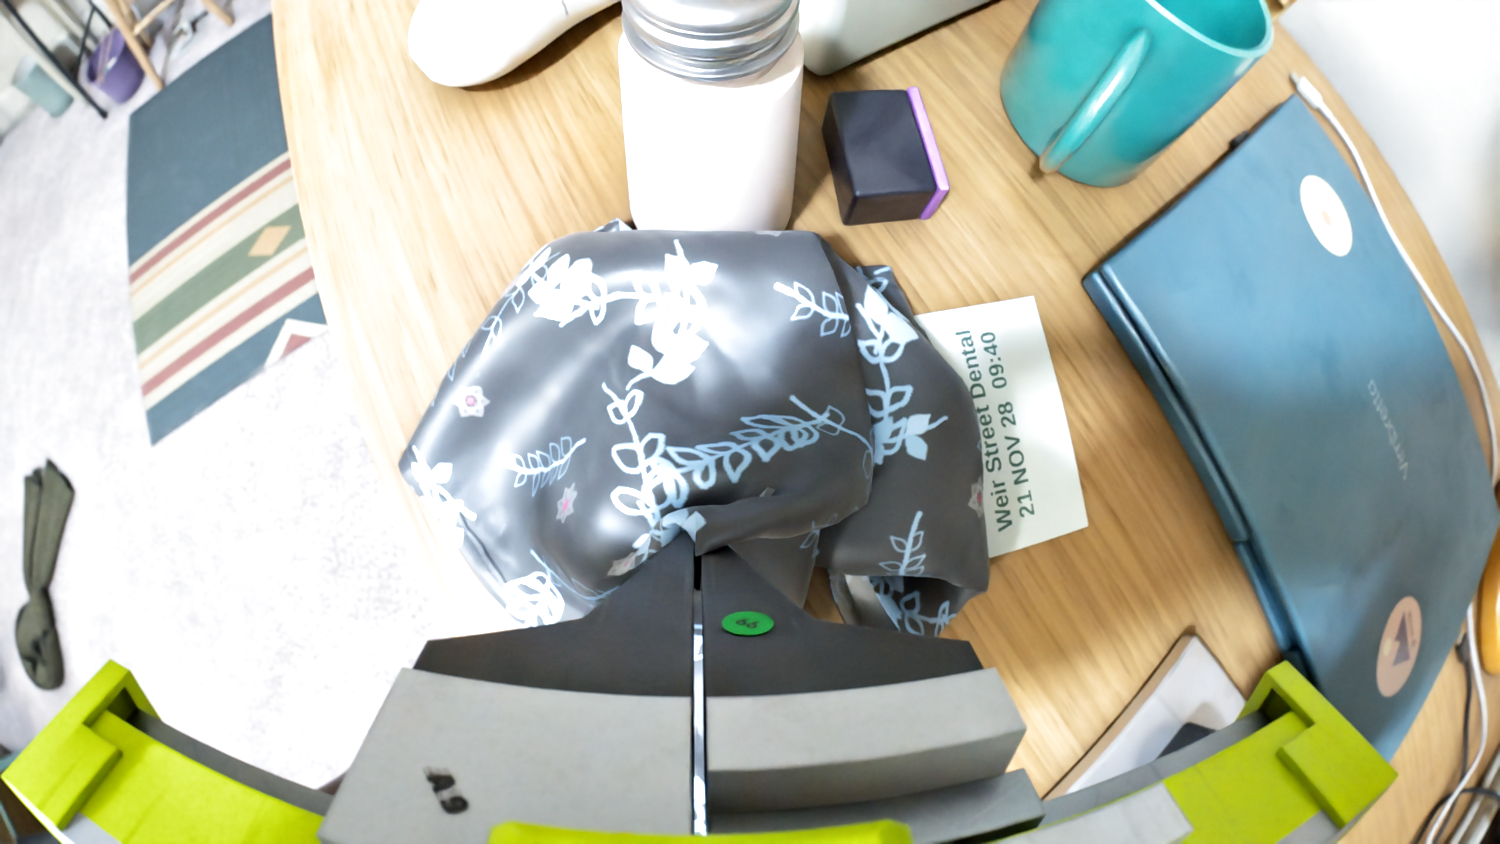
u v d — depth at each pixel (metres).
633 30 0.129
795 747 0.052
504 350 0.172
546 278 0.170
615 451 0.145
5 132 1.156
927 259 0.210
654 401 0.148
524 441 0.176
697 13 0.112
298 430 0.867
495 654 0.067
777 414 0.150
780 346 0.156
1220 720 0.127
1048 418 0.186
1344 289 0.185
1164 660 0.147
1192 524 0.168
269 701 0.662
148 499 0.781
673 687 0.064
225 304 0.950
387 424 0.182
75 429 0.814
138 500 0.777
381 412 0.184
